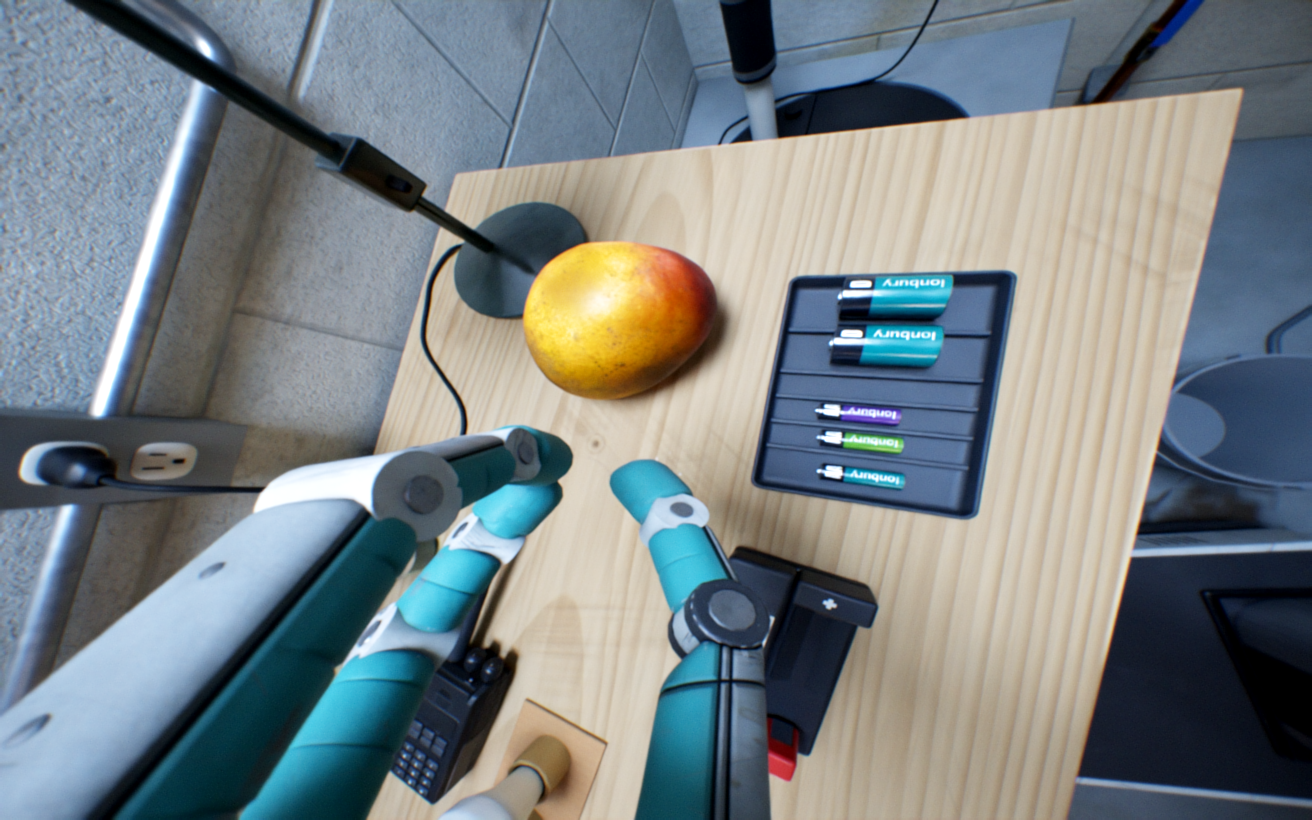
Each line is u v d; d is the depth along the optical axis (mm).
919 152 284
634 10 675
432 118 423
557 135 586
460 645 329
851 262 291
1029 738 228
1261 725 607
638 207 358
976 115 724
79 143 242
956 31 748
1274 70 732
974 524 248
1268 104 794
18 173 228
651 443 327
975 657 240
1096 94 769
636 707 306
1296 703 558
